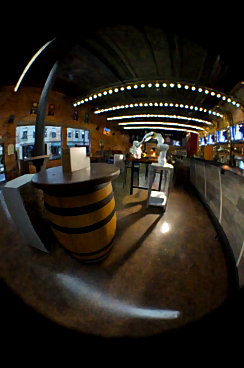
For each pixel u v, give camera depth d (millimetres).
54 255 716
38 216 703
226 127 2918
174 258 793
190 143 10203
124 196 2361
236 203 725
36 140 1336
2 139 1649
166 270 664
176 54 981
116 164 4737
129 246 1027
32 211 626
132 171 2282
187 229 1218
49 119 4077
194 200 2105
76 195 504
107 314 216
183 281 480
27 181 604
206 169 1997
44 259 605
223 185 1162
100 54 1443
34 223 620
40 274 397
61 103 4355
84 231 547
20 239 669
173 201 2115
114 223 792
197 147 9410
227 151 3456
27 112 2504
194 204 1920
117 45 968
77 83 3409
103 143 10080
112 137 11597
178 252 862
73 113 5612
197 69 1356
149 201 1839
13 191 455
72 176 505
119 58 1838
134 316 203
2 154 1930
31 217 596
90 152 8605
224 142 3743
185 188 2786
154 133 1655
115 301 367
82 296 360
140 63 2146
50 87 1032
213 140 4860
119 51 1343
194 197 2265
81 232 539
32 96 2227
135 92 5113
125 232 1261
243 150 915
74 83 3322
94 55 1307
